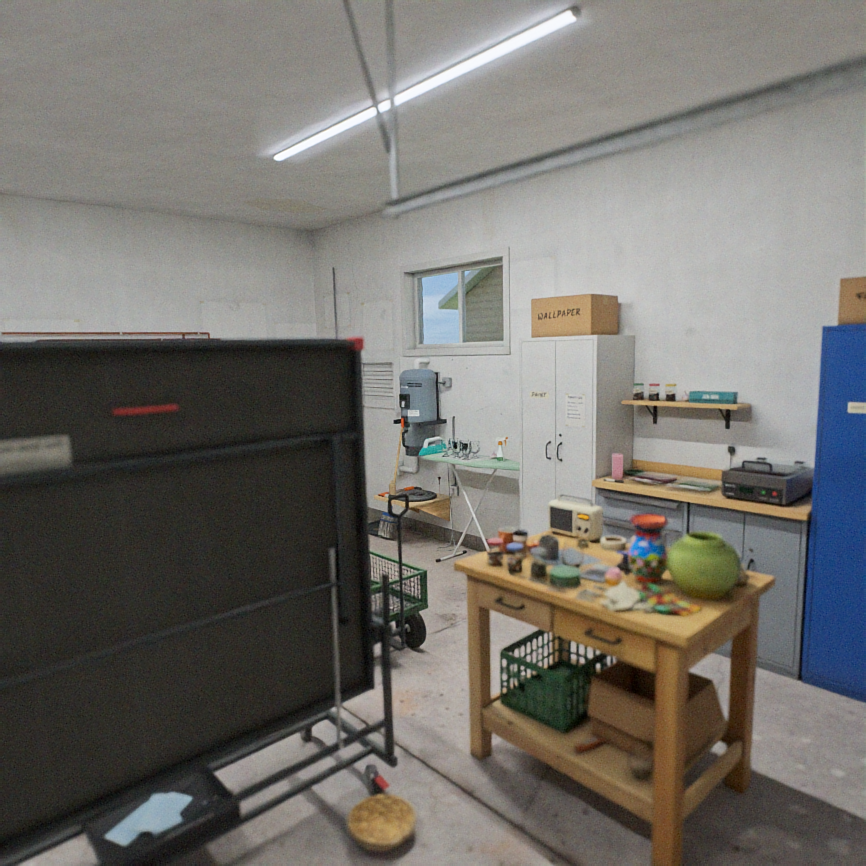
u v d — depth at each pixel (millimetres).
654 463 4177
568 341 4054
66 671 1670
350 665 2417
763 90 1352
